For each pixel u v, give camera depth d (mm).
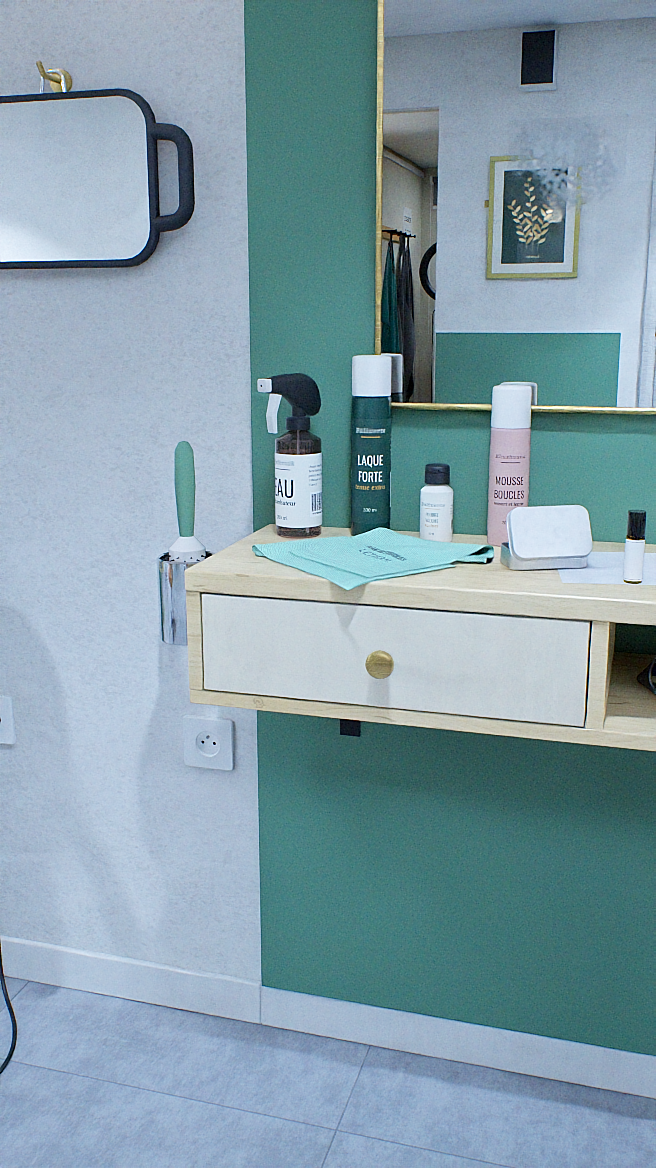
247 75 1421
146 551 1640
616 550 1368
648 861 1502
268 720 1622
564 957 1570
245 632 1269
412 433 1464
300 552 1336
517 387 1343
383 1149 1496
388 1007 1672
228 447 1565
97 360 1593
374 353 1454
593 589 1176
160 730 1702
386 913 1637
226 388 1546
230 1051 1696
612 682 1328
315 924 1676
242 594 1258
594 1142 1507
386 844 1611
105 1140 1514
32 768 1788
